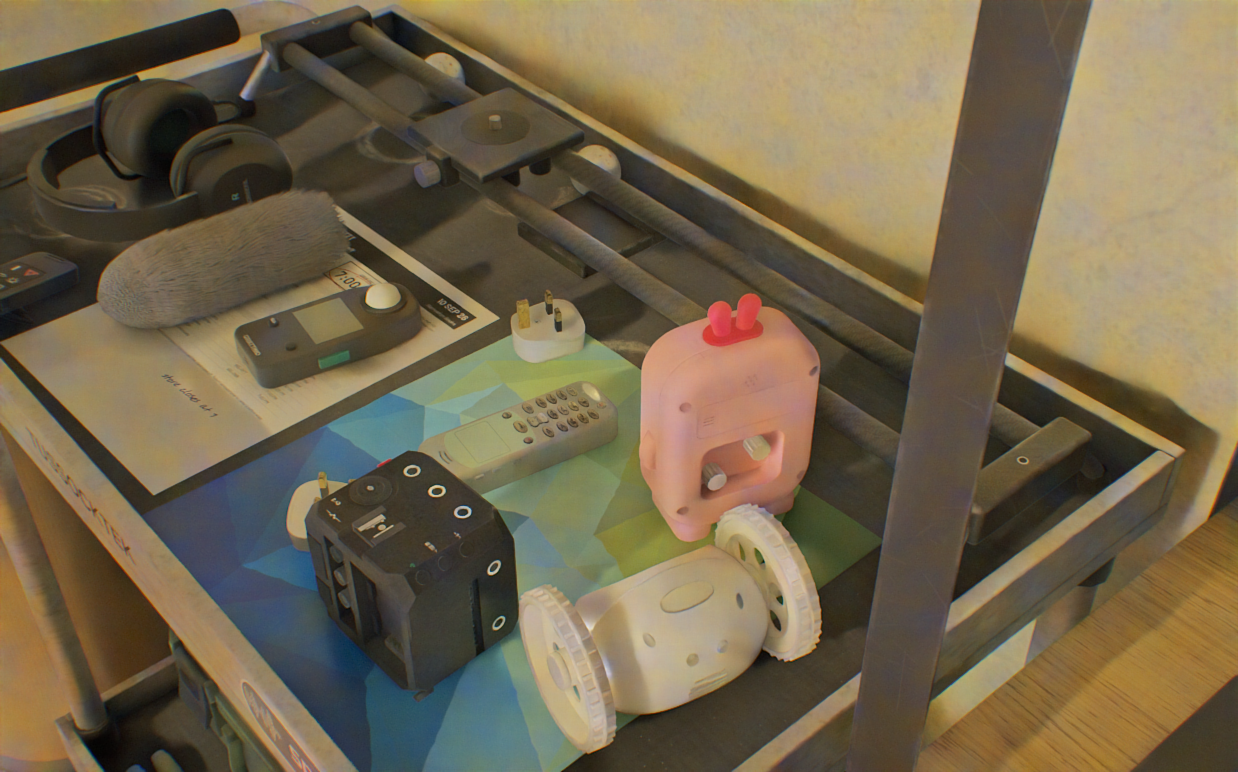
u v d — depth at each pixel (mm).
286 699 710
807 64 1024
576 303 1043
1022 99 422
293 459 908
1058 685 747
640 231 1044
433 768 724
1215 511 851
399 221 1131
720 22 1078
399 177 1185
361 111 1172
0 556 1528
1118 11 817
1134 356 911
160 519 866
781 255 1049
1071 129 874
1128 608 789
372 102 1161
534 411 908
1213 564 816
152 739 1556
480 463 869
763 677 769
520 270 1077
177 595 773
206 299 995
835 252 1087
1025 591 792
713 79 1112
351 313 997
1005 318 463
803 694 760
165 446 919
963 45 910
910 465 533
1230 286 838
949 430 507
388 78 1324
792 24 1019
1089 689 746
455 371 978
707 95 1126
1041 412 915
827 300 1030
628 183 1163
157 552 791
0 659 1626
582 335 980
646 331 1015
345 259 1089
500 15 1309
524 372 977
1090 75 848
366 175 1187
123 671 1724
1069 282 925
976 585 769
